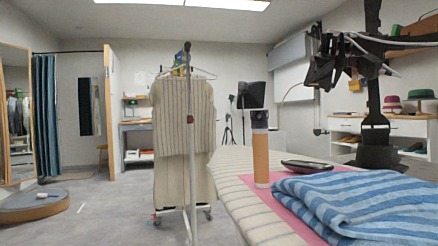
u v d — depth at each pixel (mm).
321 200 239
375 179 313
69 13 3191
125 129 4009
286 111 4983
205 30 4310
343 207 245
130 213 2338
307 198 247
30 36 3196
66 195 2429
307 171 450
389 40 492
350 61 512
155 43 4705
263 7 3353
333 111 3631
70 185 3295
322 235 226
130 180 3540
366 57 474
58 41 4207
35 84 3274
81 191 3033
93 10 3204
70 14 3230
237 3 3205
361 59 488
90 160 4466
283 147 4244
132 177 3707
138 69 4639
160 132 1583
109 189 3126
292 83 4453
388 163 712
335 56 497
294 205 286
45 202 2191
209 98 1750
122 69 4568
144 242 1781
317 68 533
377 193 266
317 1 3198
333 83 558
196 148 1651
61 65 4291
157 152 1581
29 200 2246
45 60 3262
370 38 495
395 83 2531
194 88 1628
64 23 3530
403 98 2443
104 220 2168
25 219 2075
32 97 3233
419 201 246
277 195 327
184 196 1727
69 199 2489
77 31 3965
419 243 183
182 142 1623
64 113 4331
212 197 1769
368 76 488
